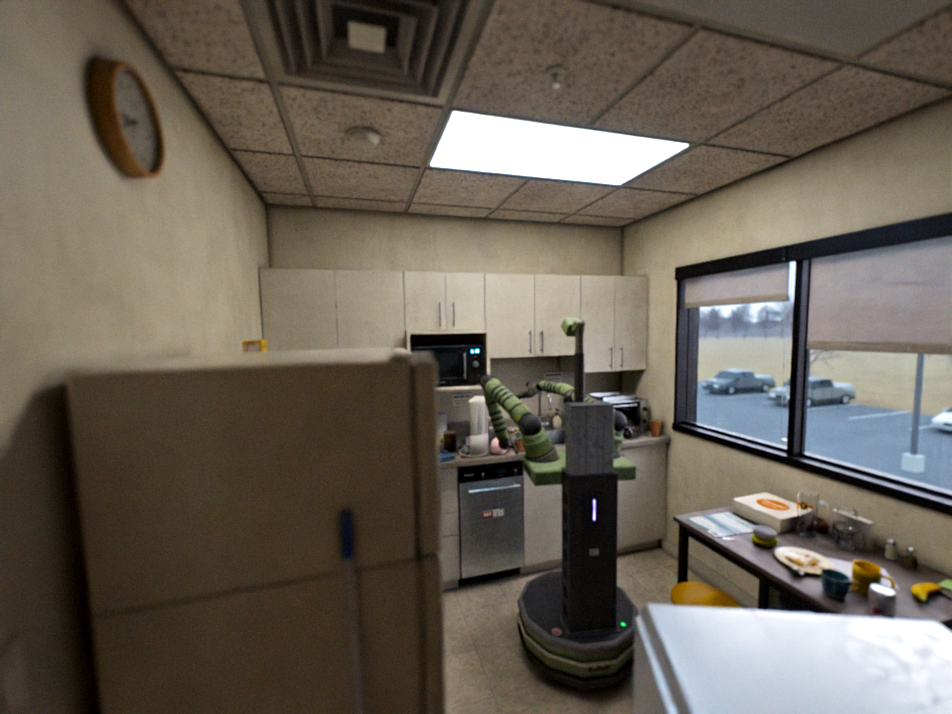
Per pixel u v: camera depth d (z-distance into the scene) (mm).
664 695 958
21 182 716
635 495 3059
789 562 1704
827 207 1993
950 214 1569
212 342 1620
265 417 857
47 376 756
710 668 920
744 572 2515
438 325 2781
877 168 1797
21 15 732
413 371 953
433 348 2717
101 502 785
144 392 791
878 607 1344
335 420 898
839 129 1805
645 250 3251
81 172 876
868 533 1790
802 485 2161
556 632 1980
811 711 814
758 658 946
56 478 768
